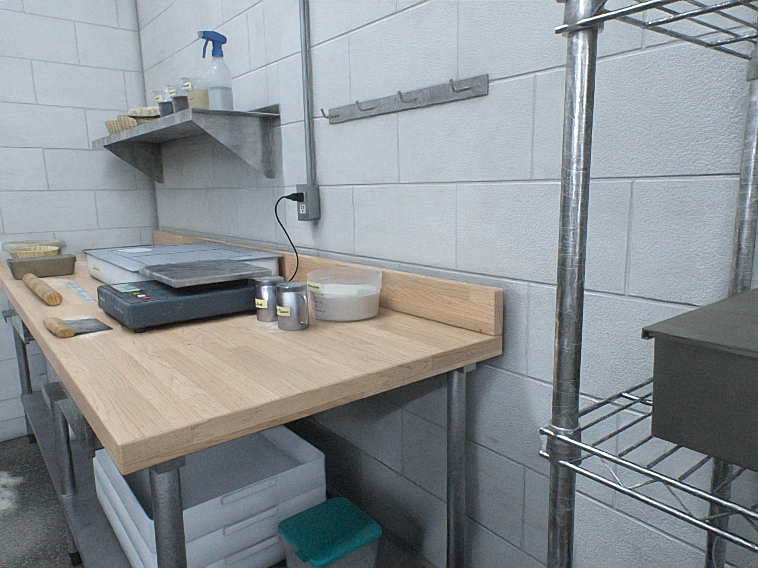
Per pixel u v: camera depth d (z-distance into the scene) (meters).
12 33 2.544
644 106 0.888
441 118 1.243
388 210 1.434
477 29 1.132
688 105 0.837
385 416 1.561
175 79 2.539
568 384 0.517
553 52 1.003
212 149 2.305
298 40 1.673
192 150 2.487
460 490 1.209
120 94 2.847
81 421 1.083
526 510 1.190
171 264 1.525
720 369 0.456
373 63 1.408
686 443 0.487
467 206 1.214
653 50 0.867
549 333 1.085
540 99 1.036
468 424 1.298
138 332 1.224
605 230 0.966
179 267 1.463
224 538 1.306
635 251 0.928
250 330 1.226
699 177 0.837
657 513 0.958
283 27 1.732
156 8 2.612
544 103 1.030
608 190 0.952
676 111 0.851
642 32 0.877
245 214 2.130
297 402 0.851
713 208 0.827
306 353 1.048
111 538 1.542
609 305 0.977
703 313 0.546
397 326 1.235
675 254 0.878
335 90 1.554
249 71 1.952
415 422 1.456
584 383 1.037
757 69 0.719
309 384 0.884
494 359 1.207
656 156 0.883
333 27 1.524
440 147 1.257
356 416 1.681
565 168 0.488
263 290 1.285
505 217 1.135
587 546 1.080
